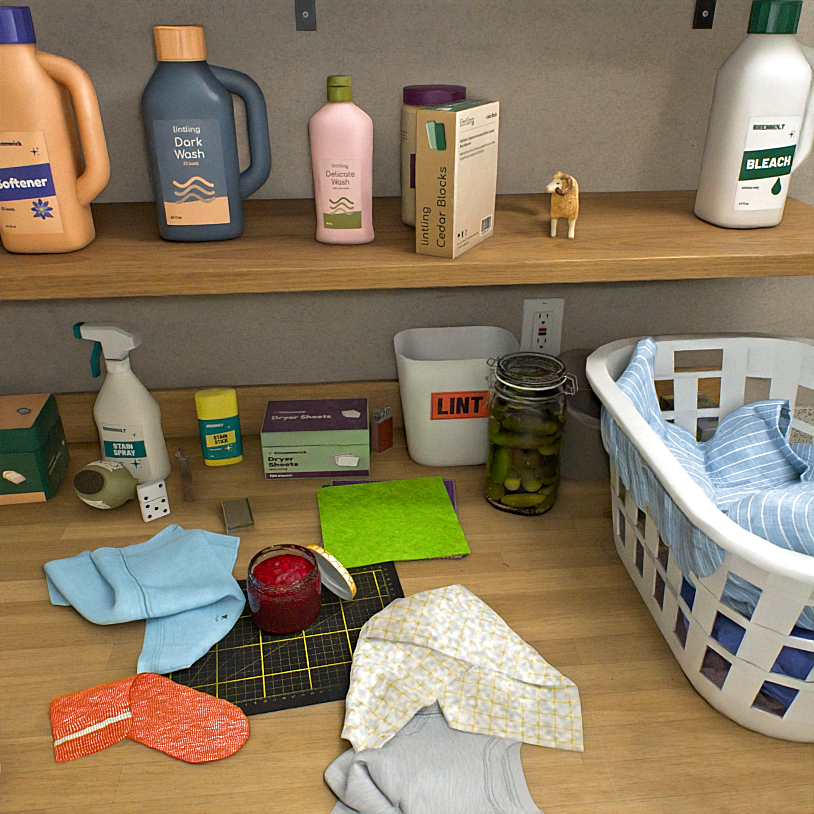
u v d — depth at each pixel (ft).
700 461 3.539
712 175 3.345
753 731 2.613
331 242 3.126
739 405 3.563
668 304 4.356
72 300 4.032
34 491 3.783
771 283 4.356
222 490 3.916
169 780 2.451
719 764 2.500
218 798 2.395
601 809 2.360
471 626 2.923
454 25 3.610
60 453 3.994
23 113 2.772
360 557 3.406
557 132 3.873
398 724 2.561
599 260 2.954
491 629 2.918
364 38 3.600
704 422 4.030
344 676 2.817
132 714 2.661
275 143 3.773
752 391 4.667
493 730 2.587
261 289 2.883
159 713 2.654
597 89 3.798
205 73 2.941
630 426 2.734
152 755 2.532
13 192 2.896
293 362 4.305
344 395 4.369
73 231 3.006
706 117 3.907
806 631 2.639
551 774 2.468
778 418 3.323
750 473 3.365
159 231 3.322
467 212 2.970
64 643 2.978
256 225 3.411
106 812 2.354
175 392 4.265
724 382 3.525
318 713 2.682
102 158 2.952
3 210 2.932
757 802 2.380
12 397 3.931
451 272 2.921
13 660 2.901
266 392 4.316
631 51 3.733
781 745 2.564
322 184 3.030
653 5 3.650
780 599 2.217
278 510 3.761
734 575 2.339
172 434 4.380
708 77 3.820
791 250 3.053
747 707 2.536
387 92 3.715
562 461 3.992
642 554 3.396
